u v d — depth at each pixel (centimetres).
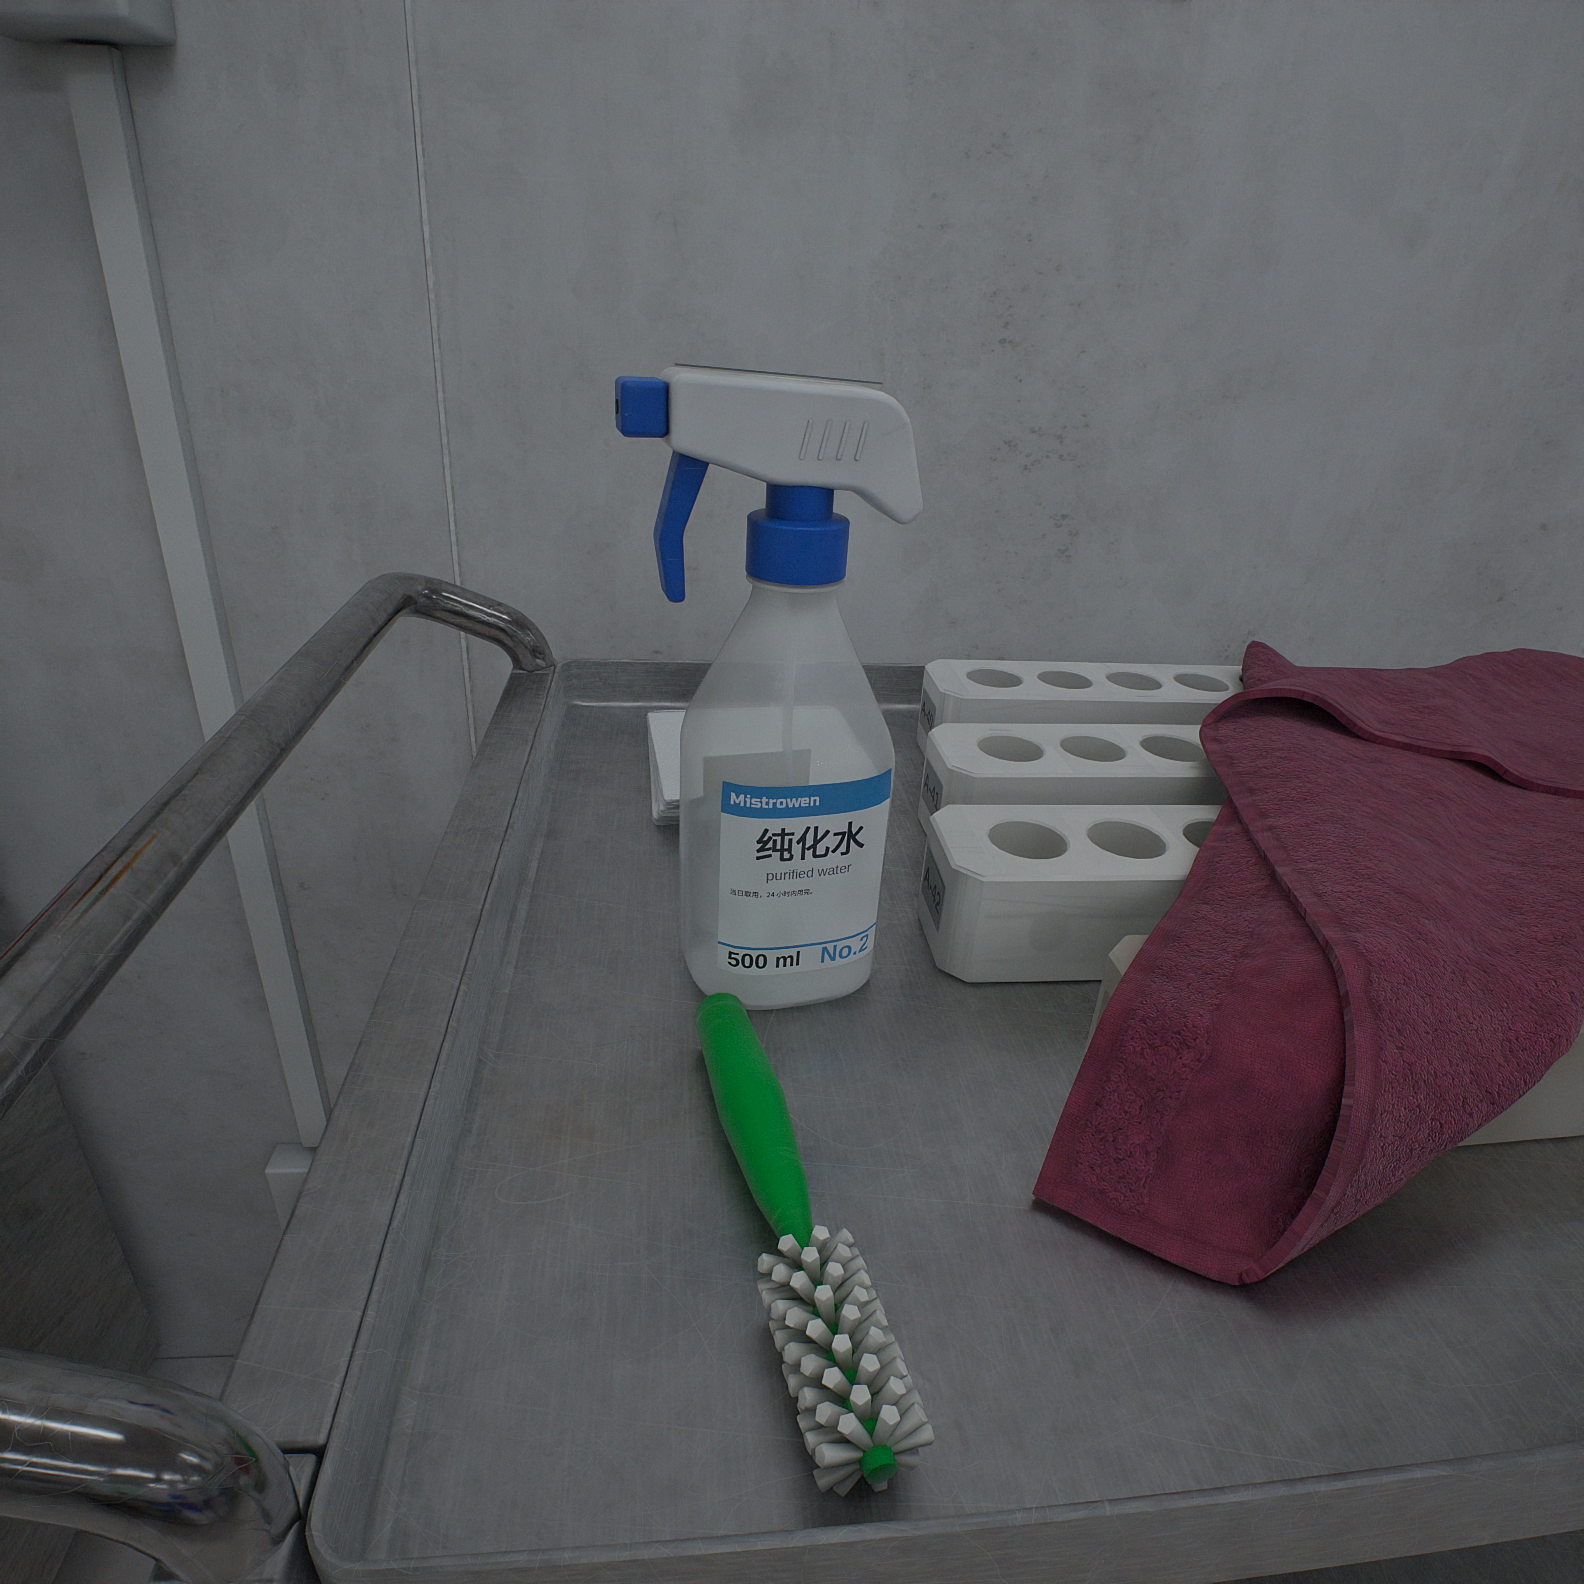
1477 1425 24.2
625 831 48.8
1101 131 59.1
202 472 62.7
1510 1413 24.5
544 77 55.1
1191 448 68.7
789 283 61.4
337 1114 27.6
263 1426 19.9
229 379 60.4
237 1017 82.2
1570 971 31.1
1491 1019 29.5
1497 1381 25.3
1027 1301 26.9
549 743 54.7
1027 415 66.5
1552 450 71.3
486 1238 27.8
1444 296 65.5
